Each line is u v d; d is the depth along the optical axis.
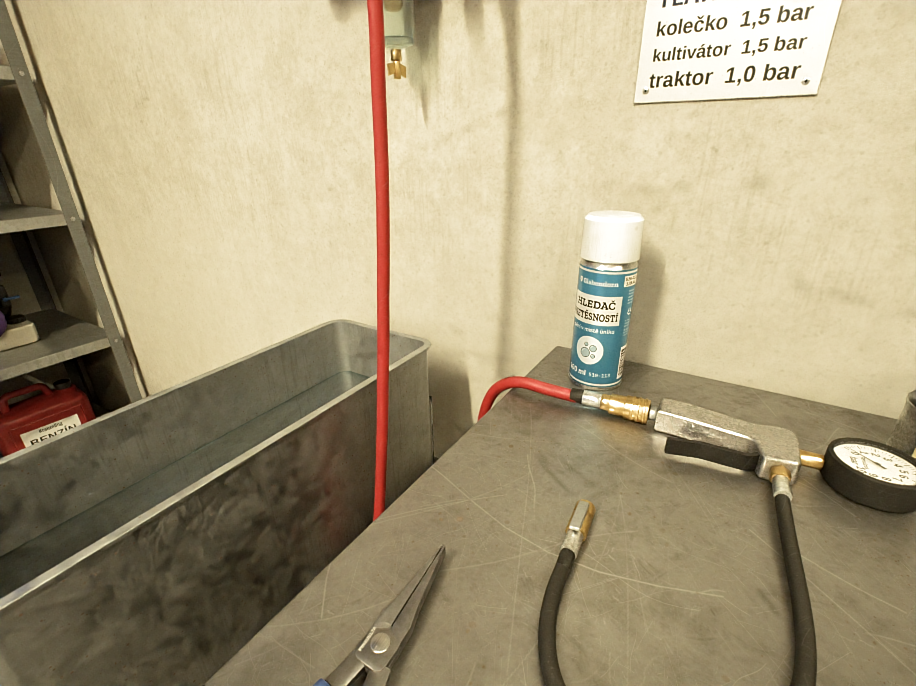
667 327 0.594
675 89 0.497
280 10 0.737
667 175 0.532
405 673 0.263
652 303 0.593
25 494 0.474
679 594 0.306
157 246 1.216
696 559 0.331
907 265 0.451
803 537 0.348
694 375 0.584
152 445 0.573
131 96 1.036
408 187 0.728
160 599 0.413
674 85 0.496
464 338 0.778
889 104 0.418
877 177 0.440
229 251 1.050
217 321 1.191
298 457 0.520
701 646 0.275
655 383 0.566
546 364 0.618
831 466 0.393
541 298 0.674
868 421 0.485
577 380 0.562
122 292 1.435
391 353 0.756
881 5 0.400
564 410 0.514
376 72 0.419
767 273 0.515
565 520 0.367
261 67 0.801
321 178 0.820
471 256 0.712
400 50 0.595
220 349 1.235
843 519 0.363
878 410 0.506
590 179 0.579
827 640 0.277
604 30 0.514
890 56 0.408
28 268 1.658
